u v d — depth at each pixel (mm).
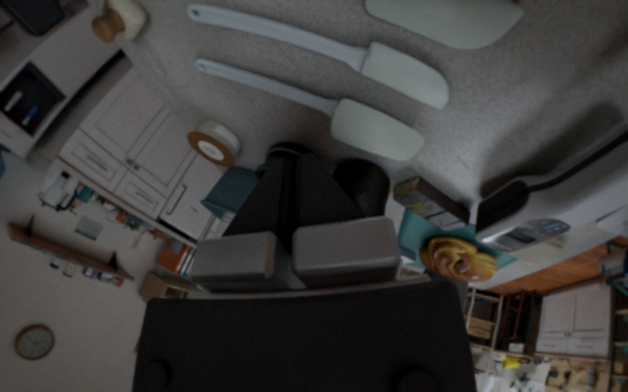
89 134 860
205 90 275
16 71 549
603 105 102
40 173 977
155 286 1909
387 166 287
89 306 1425
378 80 171
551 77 113
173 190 1486
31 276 981
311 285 53
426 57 149
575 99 113
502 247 232
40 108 764
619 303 1124
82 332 1360
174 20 183
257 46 193
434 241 394
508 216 193
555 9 78
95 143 902
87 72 867
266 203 65
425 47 143
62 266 1199
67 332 1232
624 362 906
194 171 1610
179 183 1511
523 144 171
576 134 133
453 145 213
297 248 50
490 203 231
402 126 200
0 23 507
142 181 1222
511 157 190
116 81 916
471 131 189
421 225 386
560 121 134
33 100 717
